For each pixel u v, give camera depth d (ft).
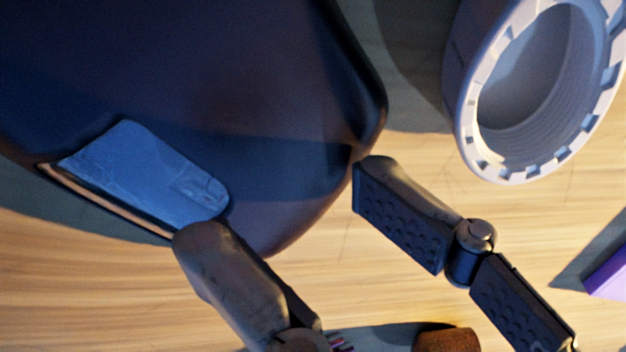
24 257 0.431
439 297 0.637
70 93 0.282
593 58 0.312
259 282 0.238
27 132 0.297
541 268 0.636
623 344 1.018
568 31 0.336
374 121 0.332
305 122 0.310
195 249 0.241
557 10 0.323
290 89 0.291
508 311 0.300
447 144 0.405
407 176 0.336
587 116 0.335
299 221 0.390
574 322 0.838
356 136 0.335
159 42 0.267
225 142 0.306
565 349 0.280
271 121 0.303
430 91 0.356
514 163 0.366
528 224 0.538
